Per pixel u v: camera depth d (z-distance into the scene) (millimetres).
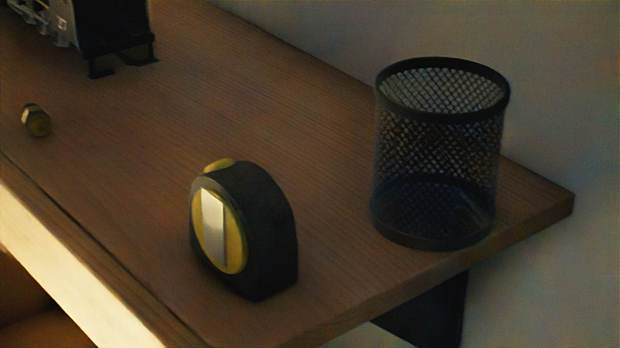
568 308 735
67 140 750
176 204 676
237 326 567
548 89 683
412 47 779
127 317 586
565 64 665
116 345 616
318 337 575
